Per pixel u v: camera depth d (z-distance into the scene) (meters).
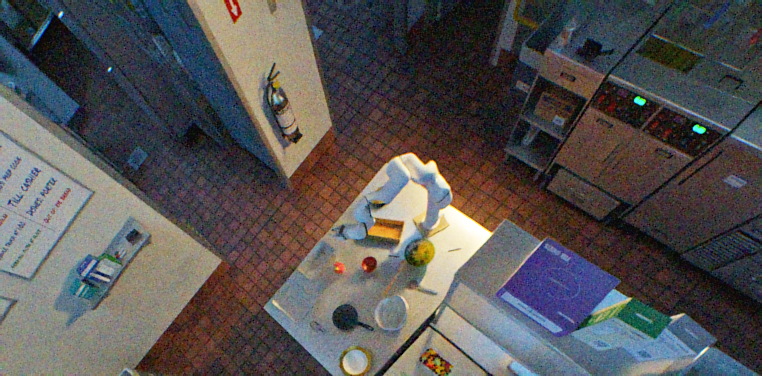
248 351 3.034
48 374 2.507
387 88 2.892
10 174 1.536
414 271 1.772
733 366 0.728
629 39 1.585
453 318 1.692
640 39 1.608
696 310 2.129
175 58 2.623
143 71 2.705
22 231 1.729
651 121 1.611
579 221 2.369
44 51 4.327
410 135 2.791
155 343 3.166
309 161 2.953
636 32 1.579
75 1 2.182
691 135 1.541
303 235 2.988
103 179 1.843
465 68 2.712
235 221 3.213
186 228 2.488
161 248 2.452
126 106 3.794
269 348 2.978
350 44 3.039
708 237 1.869
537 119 2.082
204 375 3.145
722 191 1.648
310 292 1.933
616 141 1.796
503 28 2.384
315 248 1.849
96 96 3.956
